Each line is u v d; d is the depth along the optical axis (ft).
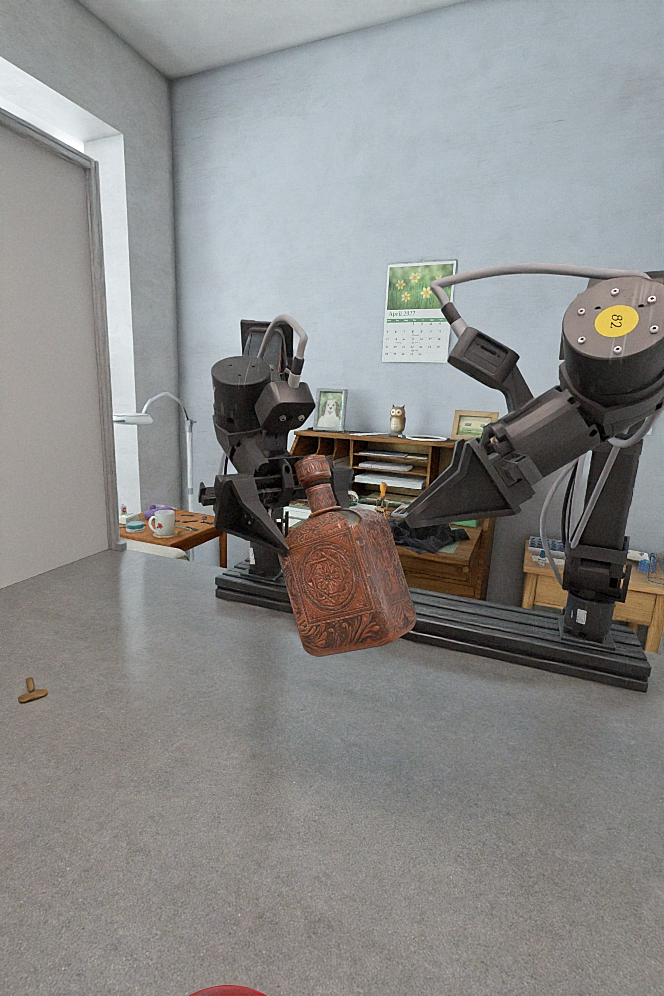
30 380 2.963
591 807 1.531
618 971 1.095
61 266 3.068
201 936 1.132
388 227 6.994
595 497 1.874
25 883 1.236
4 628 2.478
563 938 1.158
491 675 2.230
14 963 1.066
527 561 6.049
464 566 4.899
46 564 3.216
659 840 1.426
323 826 1.429
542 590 5.887
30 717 1.838
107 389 3.458
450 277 1.234
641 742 1.831
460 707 1.994
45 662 2.197
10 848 1.326
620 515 2.047
